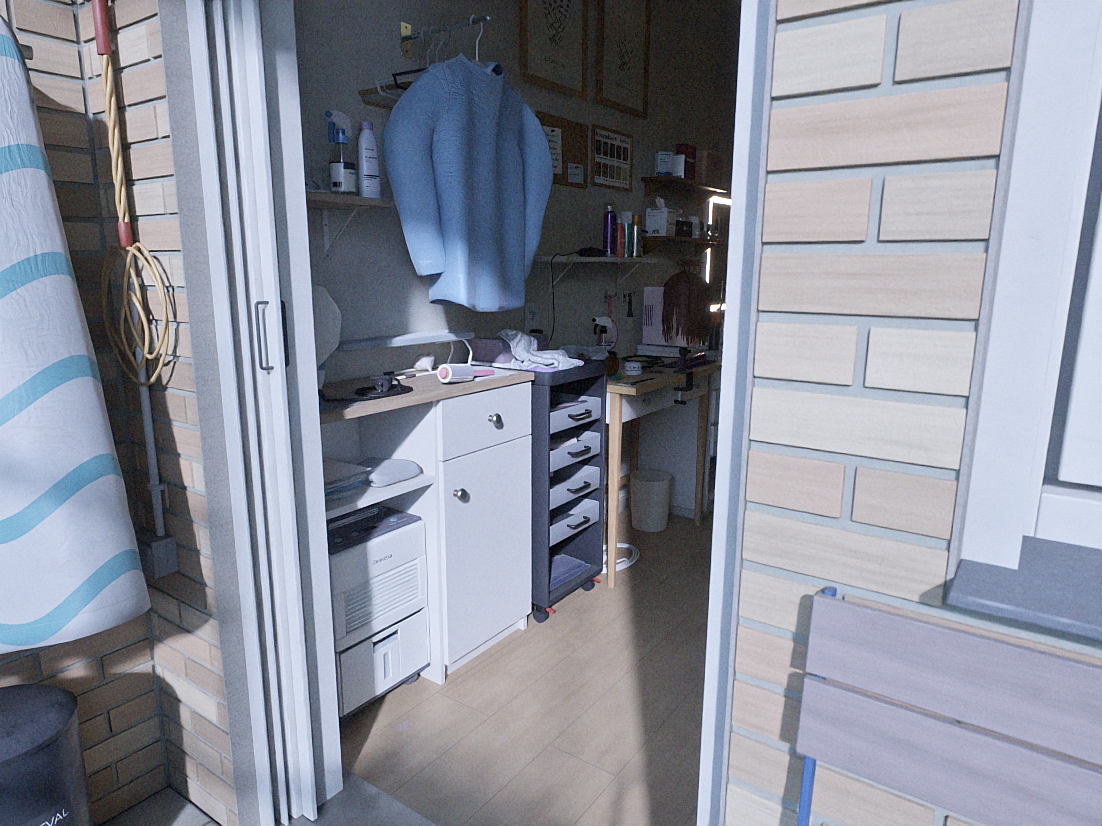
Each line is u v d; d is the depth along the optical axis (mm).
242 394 1337
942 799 602
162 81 1180
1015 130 569
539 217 2105
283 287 1338
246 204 1269
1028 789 566
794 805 740
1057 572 617
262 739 1444
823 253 635
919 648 604
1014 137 569
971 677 583
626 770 1689
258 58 1212
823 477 662
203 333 1278
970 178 558
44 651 1391
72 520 1088
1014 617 554
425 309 2237
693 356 2964
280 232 1319
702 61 3600
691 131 3596
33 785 1148
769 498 695
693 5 3448
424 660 2010
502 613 2195
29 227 1075
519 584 2250
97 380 1153
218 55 1208
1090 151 629
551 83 2583
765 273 662
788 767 731
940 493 608
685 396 2951
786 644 710
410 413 1915
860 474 643
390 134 1744
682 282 2648
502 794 1611
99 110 1316
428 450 1899
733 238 720
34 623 1073
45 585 1071
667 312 2683
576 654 2191
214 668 1416
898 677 615
